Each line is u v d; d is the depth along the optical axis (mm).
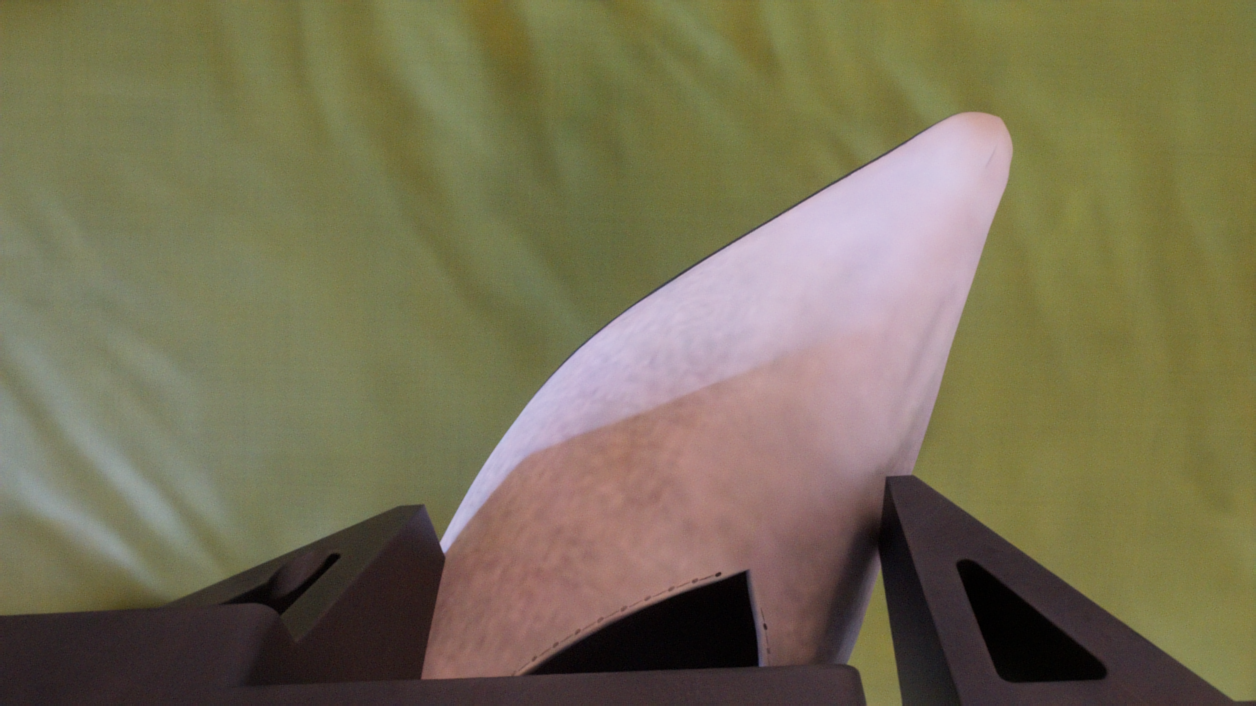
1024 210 244
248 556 245
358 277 239
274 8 232
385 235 239
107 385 240
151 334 239
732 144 240
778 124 239
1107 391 249
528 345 243
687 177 240
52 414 240
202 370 240
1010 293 246
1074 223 245
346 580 100
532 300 241
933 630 100
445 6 234
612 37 236
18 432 240
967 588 110
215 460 243
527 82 236
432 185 238
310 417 242
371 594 105
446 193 238
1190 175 244
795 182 241
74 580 244
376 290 240
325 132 236
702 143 239
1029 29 239
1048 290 246
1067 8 239
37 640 81
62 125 233
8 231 235
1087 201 244
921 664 107
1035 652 102
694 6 236
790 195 241
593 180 239
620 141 238
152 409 241
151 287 238
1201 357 249
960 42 239
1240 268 247
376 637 106
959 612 100
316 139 236
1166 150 244
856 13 238
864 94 239
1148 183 244
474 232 239
